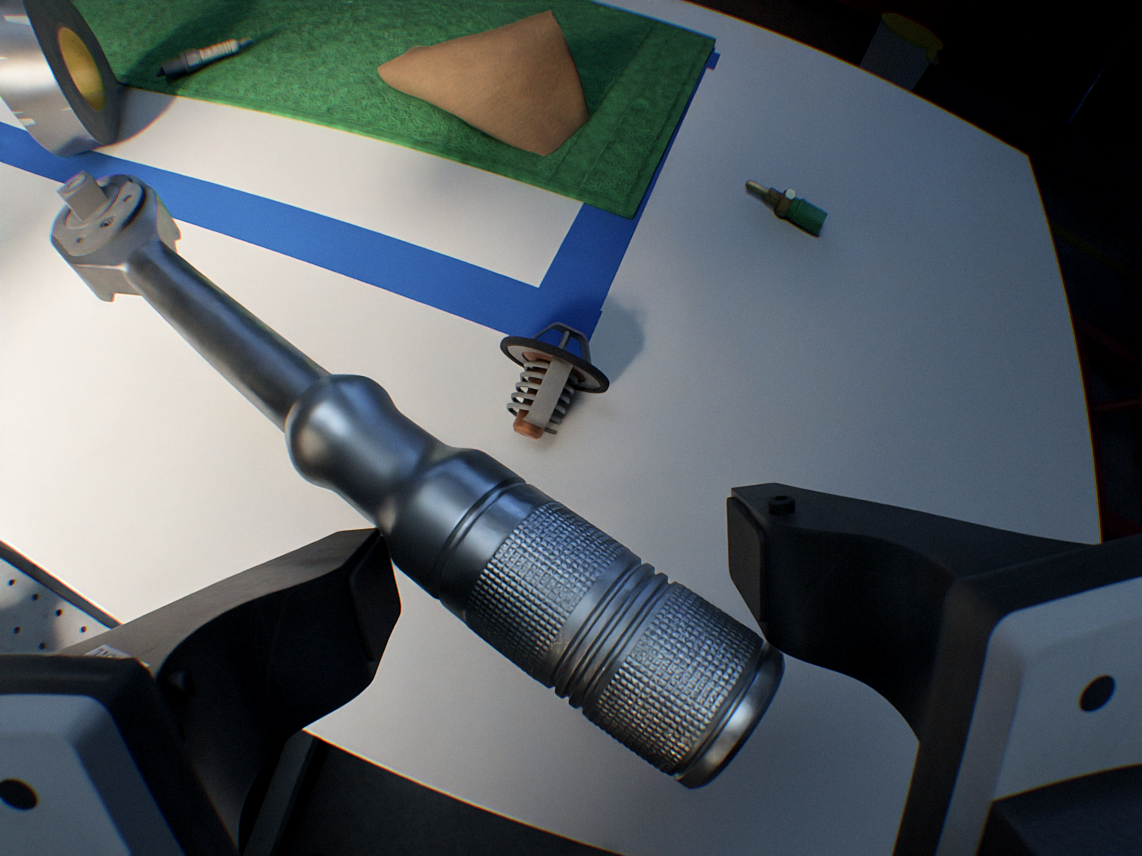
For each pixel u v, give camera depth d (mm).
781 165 437
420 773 230
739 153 435
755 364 344
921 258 415
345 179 369
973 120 2028
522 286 346
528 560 90
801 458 321
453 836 806
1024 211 484
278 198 356
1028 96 2089
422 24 466
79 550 243
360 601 89
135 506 259
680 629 84
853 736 257
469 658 254
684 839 230
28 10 274
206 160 367
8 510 244
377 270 338
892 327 376
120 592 239
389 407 113
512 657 92
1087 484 346
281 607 78
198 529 260
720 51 512
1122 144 2290
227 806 61
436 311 331
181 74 408
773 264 384
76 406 275
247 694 73
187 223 339
